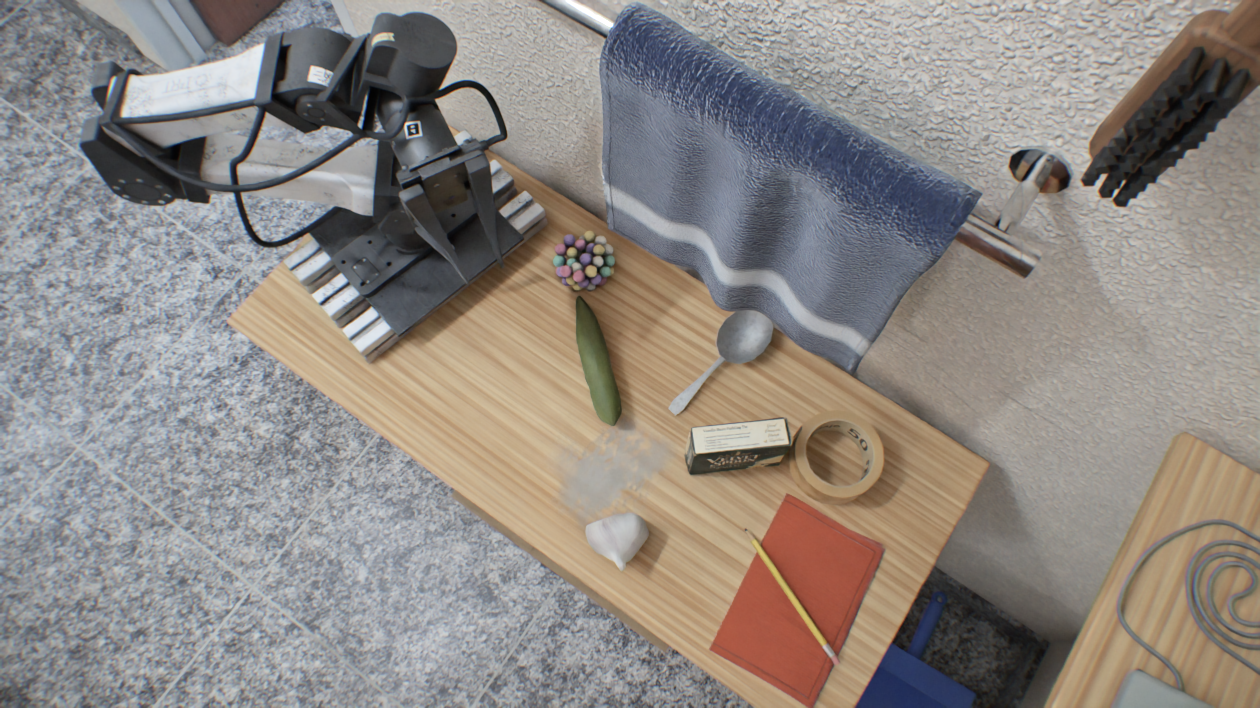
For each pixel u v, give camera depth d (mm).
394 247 1089
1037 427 954
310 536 1669
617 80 690
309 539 1667
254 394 1768
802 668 967
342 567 1648
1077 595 1281
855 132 626
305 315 1117
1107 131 519
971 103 633
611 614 1620
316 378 1088
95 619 1614
